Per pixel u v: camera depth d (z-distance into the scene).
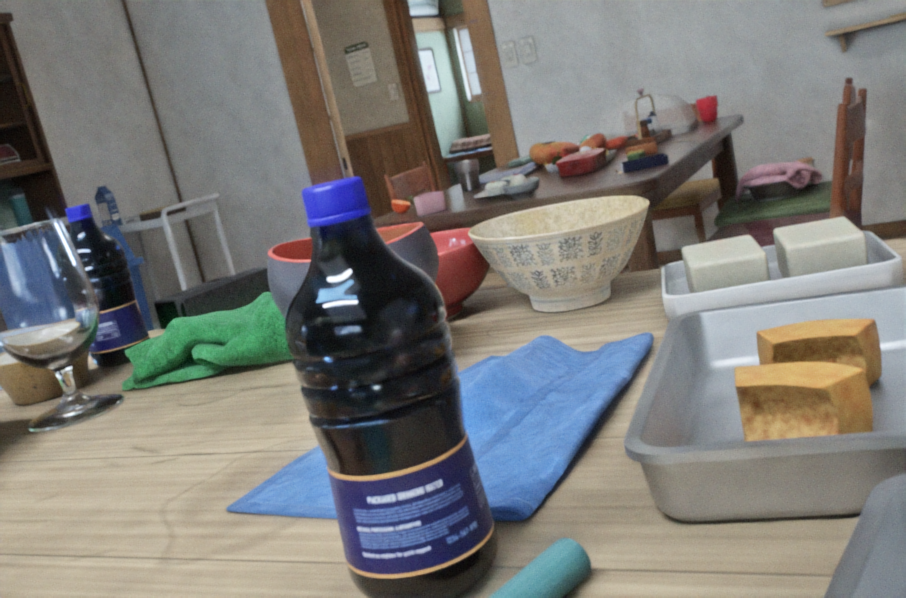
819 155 4.403
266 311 0.807
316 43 5.480
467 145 11.452
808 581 0.327
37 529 0.549
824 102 4.328
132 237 5.657
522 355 0.604
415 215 2.686
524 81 4.884
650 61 4.594
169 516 0.522
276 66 5.470
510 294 0.886
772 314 0.534
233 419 0.682
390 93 7.303
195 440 0.652
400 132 7.367
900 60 4.153
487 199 2.677
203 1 5.545
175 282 5.940
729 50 4.431
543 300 0.779
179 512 0.525
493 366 0.571
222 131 5.761
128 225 5.048
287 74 5.441
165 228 4.947
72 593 0.452
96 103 5.510
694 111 4.134
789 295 0.635
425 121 7.241
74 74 5.386
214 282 4.260
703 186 3.939
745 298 0.641
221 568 0.442
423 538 0.353
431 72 11.475
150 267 5.622
